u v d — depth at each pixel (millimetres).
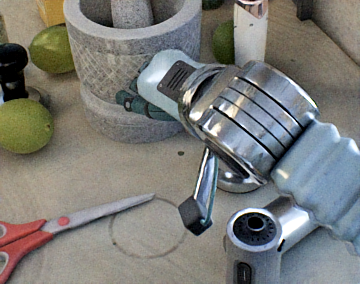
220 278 611
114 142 765
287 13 974
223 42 831
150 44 678
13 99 744
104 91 725
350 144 448
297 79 846
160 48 686
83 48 702
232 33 830
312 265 618
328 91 824
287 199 627
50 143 769
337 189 441
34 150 739
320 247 634
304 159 451
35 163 743
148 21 739
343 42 904
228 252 521
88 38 686
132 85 643
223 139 452
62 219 661
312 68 863
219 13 982
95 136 775
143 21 736
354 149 449
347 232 433
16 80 785
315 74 853
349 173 443
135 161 739
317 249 632
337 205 438
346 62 871
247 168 452
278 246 507
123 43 674
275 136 454
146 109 622
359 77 844
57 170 733
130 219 672
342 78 844
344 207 439
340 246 634
